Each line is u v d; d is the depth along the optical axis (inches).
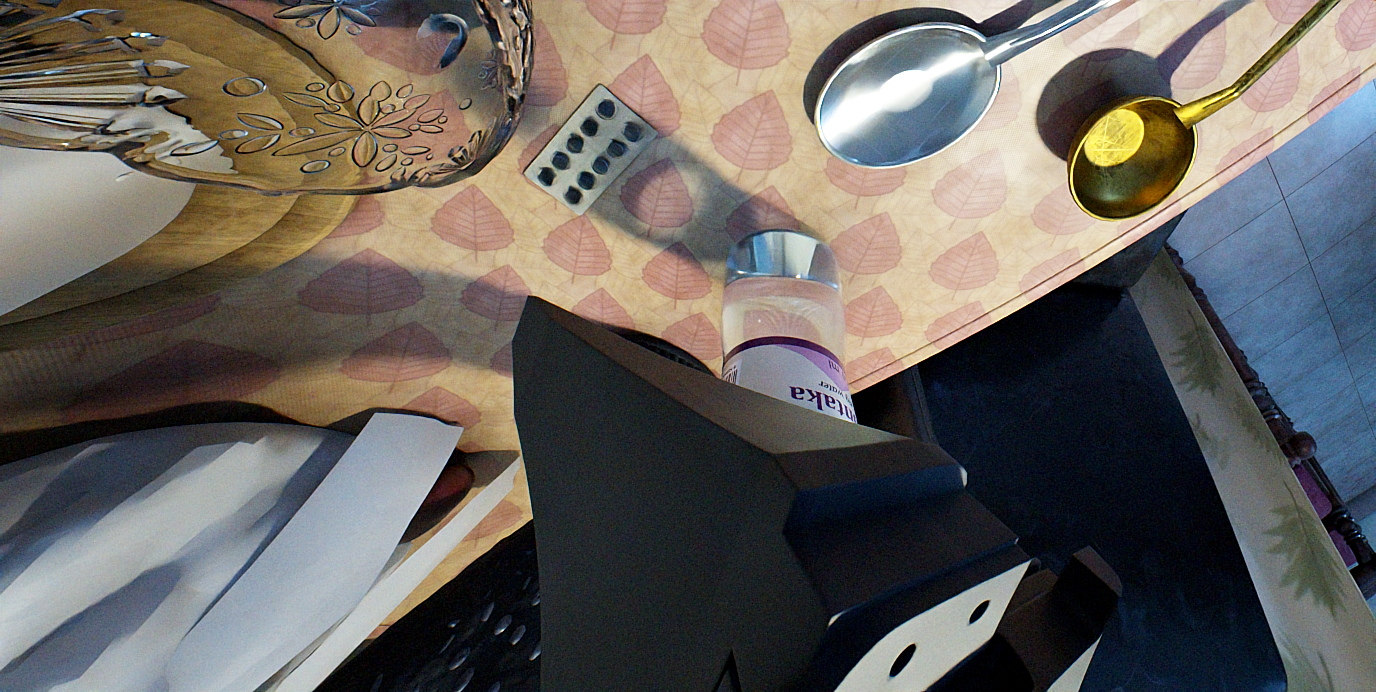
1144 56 14.17
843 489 2.52
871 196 13.95
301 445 12.56
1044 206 15.20
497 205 11.78
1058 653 3.04
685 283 13.75
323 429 12.94
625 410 3.05
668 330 14.20
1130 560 20.66
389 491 12.68
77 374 11.30
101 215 8.94
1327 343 77.05
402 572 12.74
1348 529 62.51
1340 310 74.17
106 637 11.09
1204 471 25.60
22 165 8.39
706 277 13.82
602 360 3.25
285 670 12.83
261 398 12.31
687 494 2.68
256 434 11.97
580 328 3.61
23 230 8.46
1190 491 24.38
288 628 11.85
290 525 12.12
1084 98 14.23
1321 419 88.13
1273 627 23.52
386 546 12.60
